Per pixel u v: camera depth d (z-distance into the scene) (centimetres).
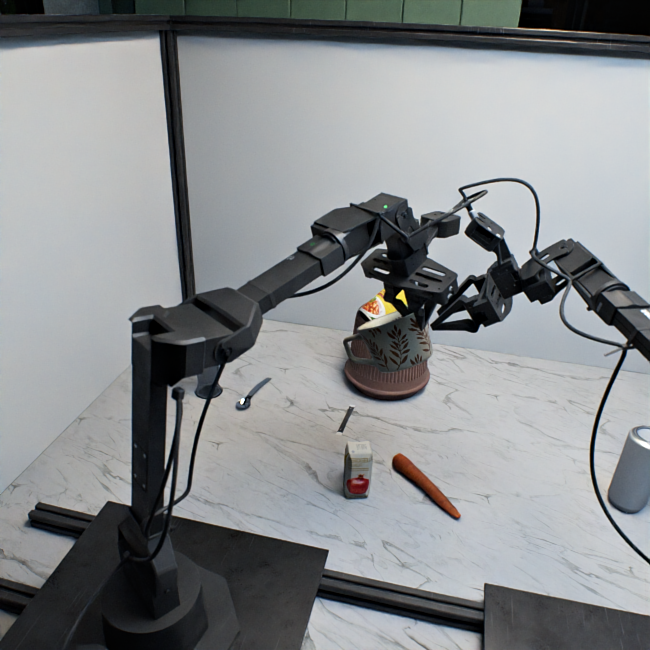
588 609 80.9
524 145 126.4
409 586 87.9
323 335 155.7
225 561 86.5
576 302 139.6
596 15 571.6
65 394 116.2
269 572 85.1
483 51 119.9
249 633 76.5
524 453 115.8
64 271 110.6
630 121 119.3
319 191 142.2
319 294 155.2
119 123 121.2
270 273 67.7
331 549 93.6
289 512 100.3
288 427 120.9
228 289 65.7
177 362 57.4
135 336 59.5
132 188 129.8
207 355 58.8
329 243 69.8
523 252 137.2
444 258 142.5
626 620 79.4
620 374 143.0
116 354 133.1
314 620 82.4
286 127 136.9
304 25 123.6
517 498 104.8
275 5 133.3
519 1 124.3
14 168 94.0
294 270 67.3
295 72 130.7
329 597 85.2
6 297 96.5
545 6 459.8
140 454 63.2
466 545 95.1
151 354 56.9
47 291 106.5
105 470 107.8
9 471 102.9
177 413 57.5
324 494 104.4
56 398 113.5
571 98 120.0
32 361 105.1
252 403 127.9
